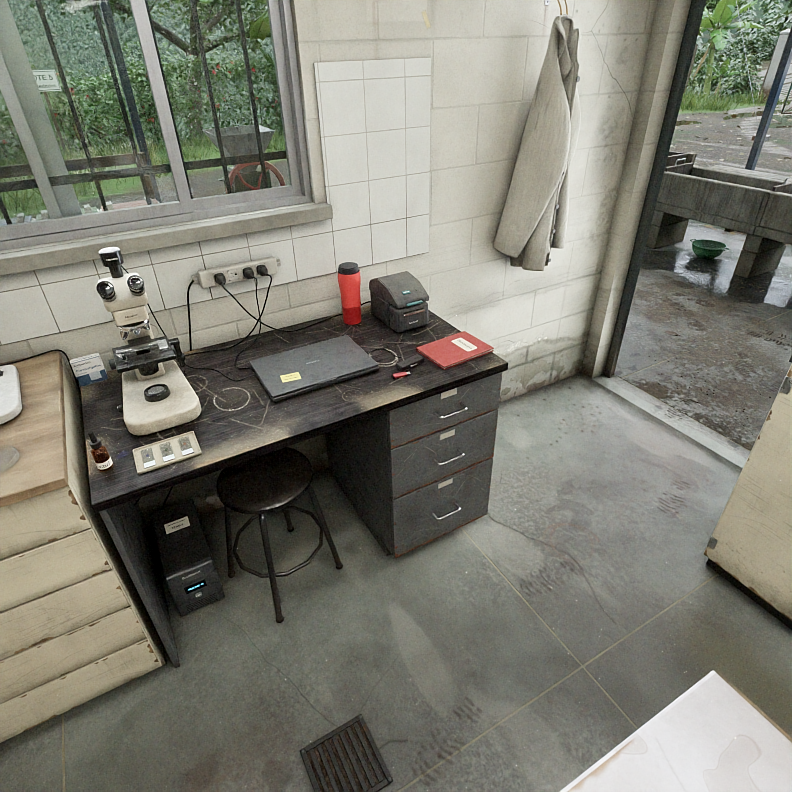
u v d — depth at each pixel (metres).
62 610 1.269
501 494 2.190
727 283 3.984
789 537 1.516
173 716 1.492
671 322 3.466
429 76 1.726
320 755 1.396
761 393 2.754
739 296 3.780
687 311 3.597
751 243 3.952
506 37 1.798
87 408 1.478
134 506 1.799
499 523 2.058
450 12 1.666
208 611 1.769
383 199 1.856
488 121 1.919
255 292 1.794
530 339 2.623
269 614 1.753
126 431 1.383
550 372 2.835
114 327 1.623
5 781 1.369
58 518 1.149
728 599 1.755
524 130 1.969
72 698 1.420
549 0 1.808
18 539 1.127
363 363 1.599
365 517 2.042
